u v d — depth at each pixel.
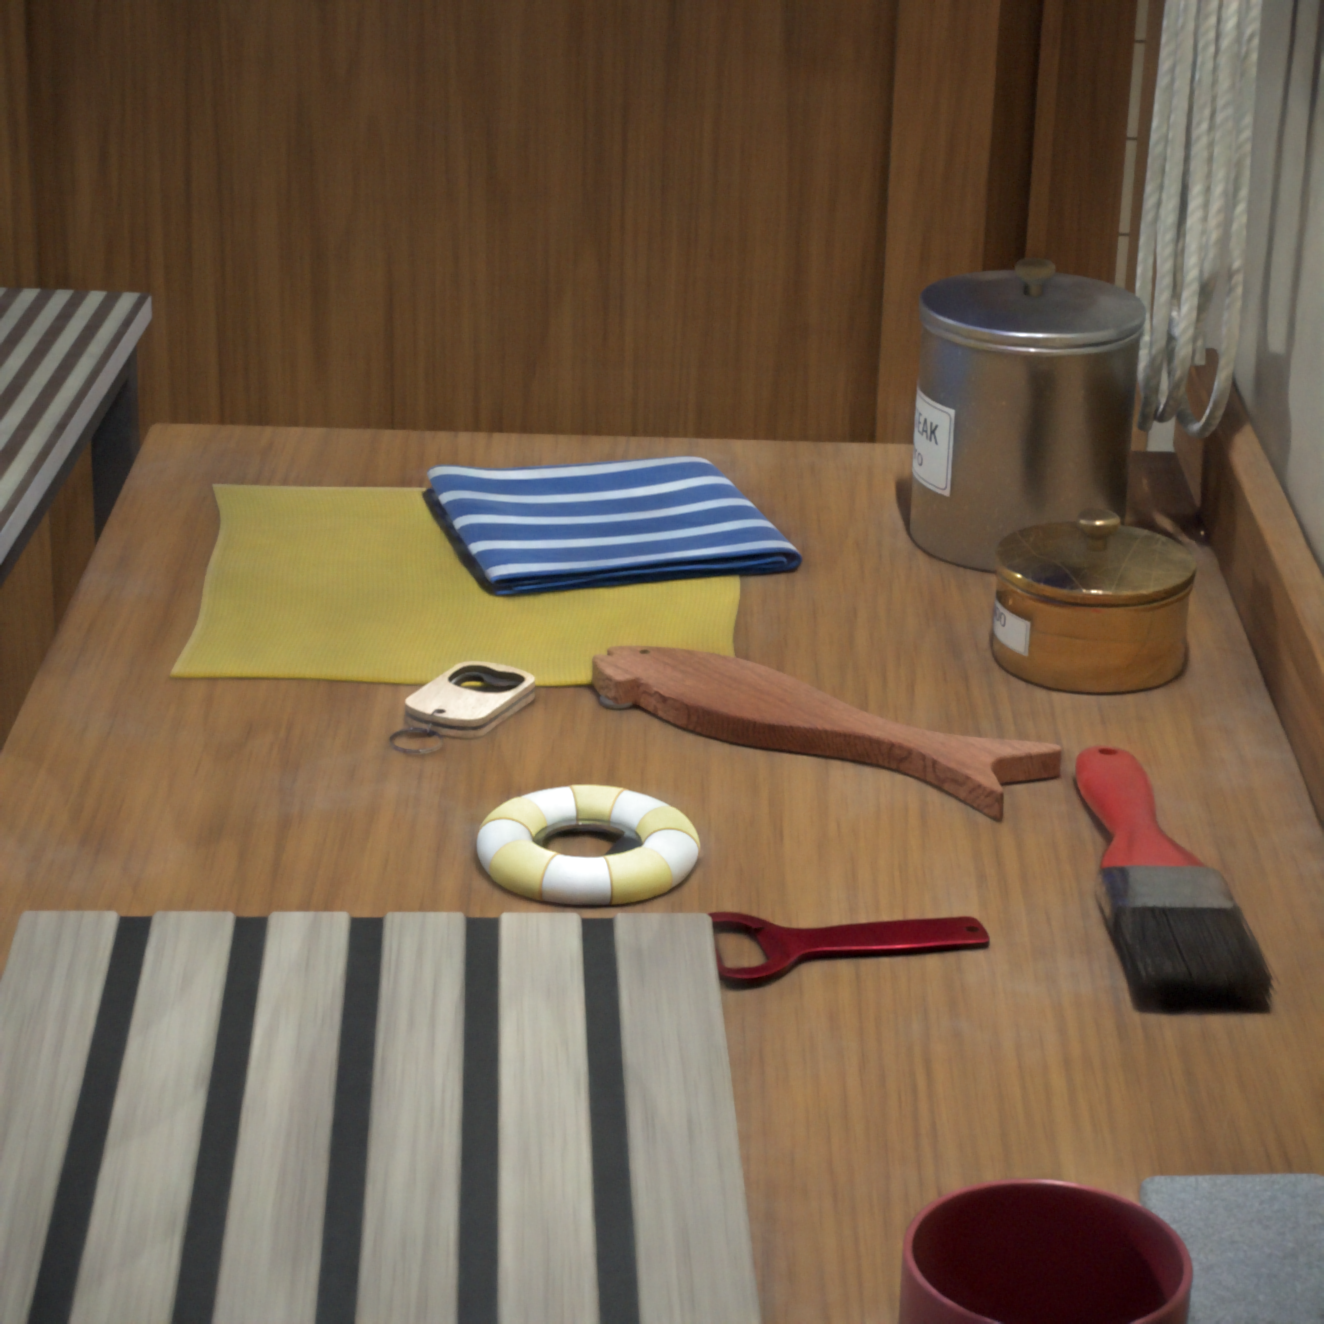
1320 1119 1.217
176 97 3.029
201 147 3.048
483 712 1.508
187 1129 1.132
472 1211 1.093
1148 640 1.563
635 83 3.049
